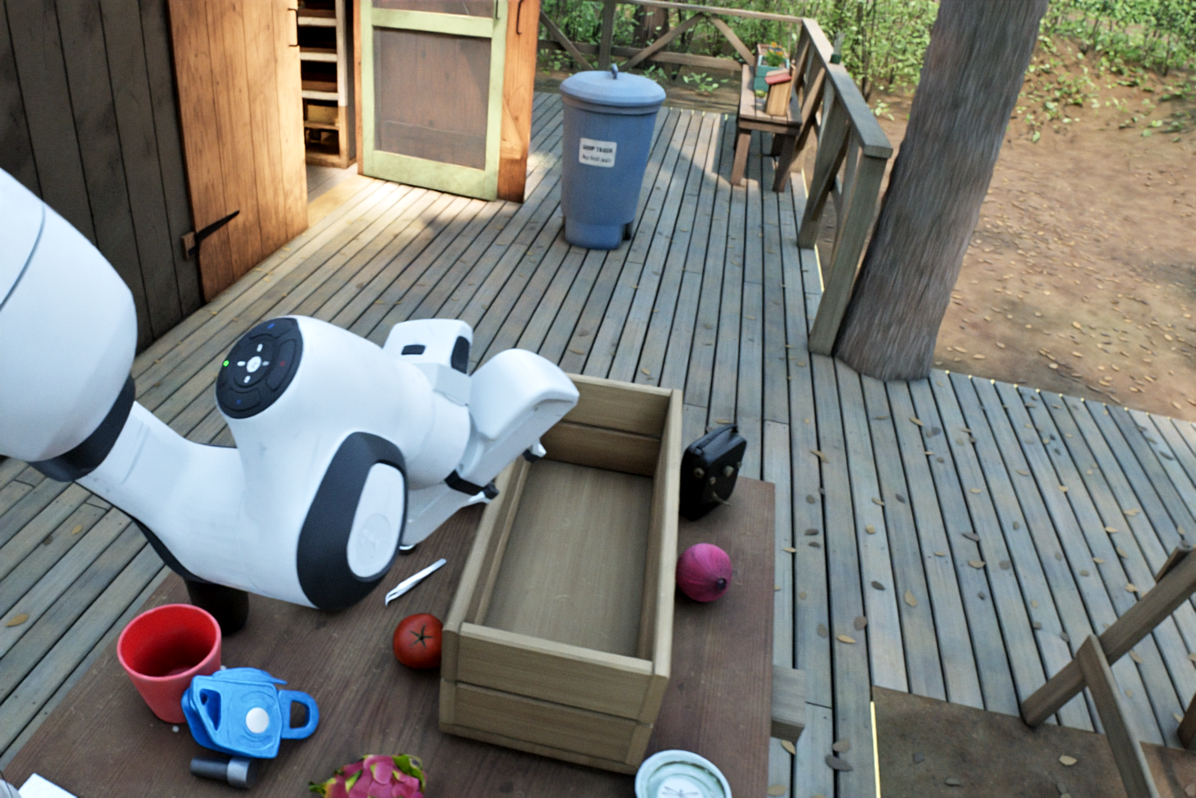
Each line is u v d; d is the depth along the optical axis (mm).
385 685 901
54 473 425
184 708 786
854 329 3036
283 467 466
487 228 4189
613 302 3493
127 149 2718
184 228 3143
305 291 3512
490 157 4367
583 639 923
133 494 492
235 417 467
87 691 875
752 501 1186
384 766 722
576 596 980
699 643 959
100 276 341
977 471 2523
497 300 3478
